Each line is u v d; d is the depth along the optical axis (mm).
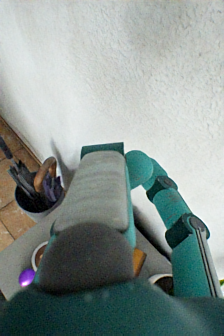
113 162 65
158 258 566
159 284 449
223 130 227
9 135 1577
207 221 353
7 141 1550
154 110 290
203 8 174
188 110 247
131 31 241
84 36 308
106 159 67
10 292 491
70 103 487
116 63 291
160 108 279
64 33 341
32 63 516
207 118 234
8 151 651
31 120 892
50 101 579
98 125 446
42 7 344
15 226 1274
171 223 114
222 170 262
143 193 479
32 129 988
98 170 59
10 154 665
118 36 260
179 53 213
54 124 678
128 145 401
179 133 280
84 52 331
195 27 187
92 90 381
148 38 230
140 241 582
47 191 761
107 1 241
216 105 216
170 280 456
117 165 63
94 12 266
